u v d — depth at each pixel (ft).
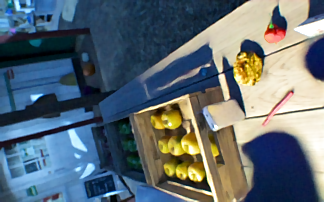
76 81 16.575
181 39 6.323
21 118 6.169
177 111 2.909
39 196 14.386
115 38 10.236
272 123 1.911
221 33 2.156
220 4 4.925
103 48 11.877
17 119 6.119
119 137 4.914
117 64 10.735
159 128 3.187
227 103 2.100
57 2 19.350
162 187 3.110
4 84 14.415
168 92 3.176
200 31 5.632
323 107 1.574
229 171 2.200
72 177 15.551
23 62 15.075
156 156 3.560
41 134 11.294
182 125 2.994
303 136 1.700
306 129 1.669
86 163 16.245
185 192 2.709
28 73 15.188
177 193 2.747
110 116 5.797
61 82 15.900
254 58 1.823
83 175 15.900
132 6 8.255
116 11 9.510
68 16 16.937
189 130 2.885
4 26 21.270
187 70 2.711
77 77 16.650
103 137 6.075
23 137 10.896
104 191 13.638
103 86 13.302
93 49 13.326
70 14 16.287
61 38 15.438
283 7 1.607
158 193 4.316
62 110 6.700
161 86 3.300
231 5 4.692
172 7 6.340
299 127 1.713
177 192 2.779
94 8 11.707
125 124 4.236
